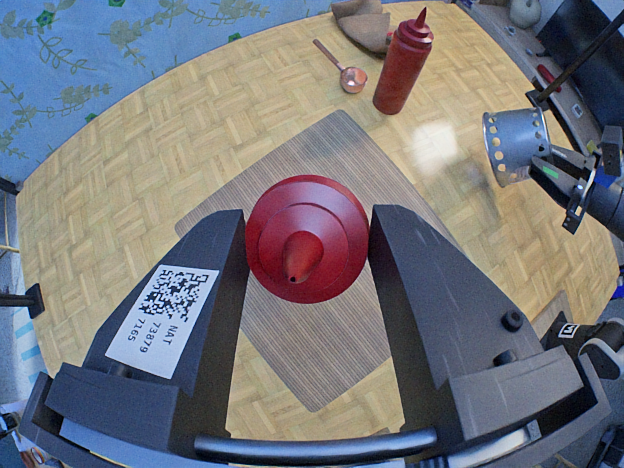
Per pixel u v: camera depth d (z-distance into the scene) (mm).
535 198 403
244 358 357
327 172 402
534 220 395
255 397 346
